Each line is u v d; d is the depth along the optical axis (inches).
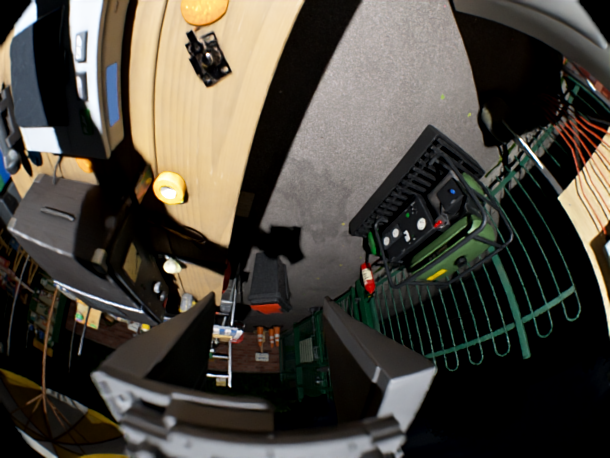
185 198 12.74
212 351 116.36
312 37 25.56
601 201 10.90
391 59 28.22
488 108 30.24
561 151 37.44
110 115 6.15
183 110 8.20
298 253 76.97
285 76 30.87
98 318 44.78
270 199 54.50
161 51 5.68
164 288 21.28
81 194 9.06
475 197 28.88
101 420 38.26
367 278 83.00
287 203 56.15
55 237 6.80
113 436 33.59
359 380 2.81
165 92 7.26
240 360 181.50
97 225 8.82
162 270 20.83
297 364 144.75
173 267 17.44
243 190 51.24
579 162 38.63
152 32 4.83
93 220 8.81
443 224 36.89
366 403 2.47
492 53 22.42
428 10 19.45
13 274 38.83
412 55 27.09
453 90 31.45
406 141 42.33
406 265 78.37
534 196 58.52
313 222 63.29
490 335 39.42
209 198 12.99
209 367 165.00
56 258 7.15
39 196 6.87
